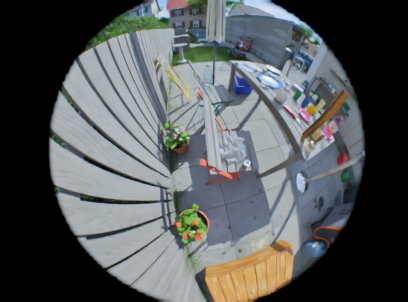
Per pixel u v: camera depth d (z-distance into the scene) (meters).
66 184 0.077
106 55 0.188
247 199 1.022
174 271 0.357
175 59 2.658
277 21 1.183
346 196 0.659
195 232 0.627
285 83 0.809
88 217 0.113
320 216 0.763
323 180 1.028
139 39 0.434
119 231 0.249
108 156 0.284
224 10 0.478
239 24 2.975
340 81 0.665
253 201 1.009
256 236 0.823
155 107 0.948
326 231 0.419
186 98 1.696
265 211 0.947
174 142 0.994
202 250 0.770
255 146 1.302
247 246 0.773
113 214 0.222
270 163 1.199
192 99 1.681
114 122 0.336
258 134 1.385
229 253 0.745
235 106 1.617
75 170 0.121
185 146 1.055
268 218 0.906
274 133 1.402
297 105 0.652
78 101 0.127
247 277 0.426
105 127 0.277
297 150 0.526
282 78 0.861
